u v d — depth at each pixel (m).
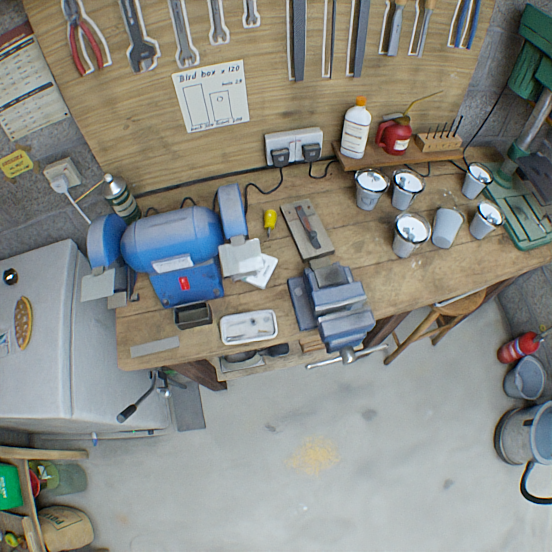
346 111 0.741
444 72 0.658
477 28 0.533
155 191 0.907
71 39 0.394
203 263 0.656
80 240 0.993
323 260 0.691
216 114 0.672
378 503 1.140
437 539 1.001
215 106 0.652
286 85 0.645
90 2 0.358
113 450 1.266
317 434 1.327
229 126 0.713
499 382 1.378
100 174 0.787
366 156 0.792
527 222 0.775
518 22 0.543
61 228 0.913
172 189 0.920
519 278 1.404
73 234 0.956
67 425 0.829
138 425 1.039
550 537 0.835
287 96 0.672
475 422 1.290
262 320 0.688
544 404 1.004
